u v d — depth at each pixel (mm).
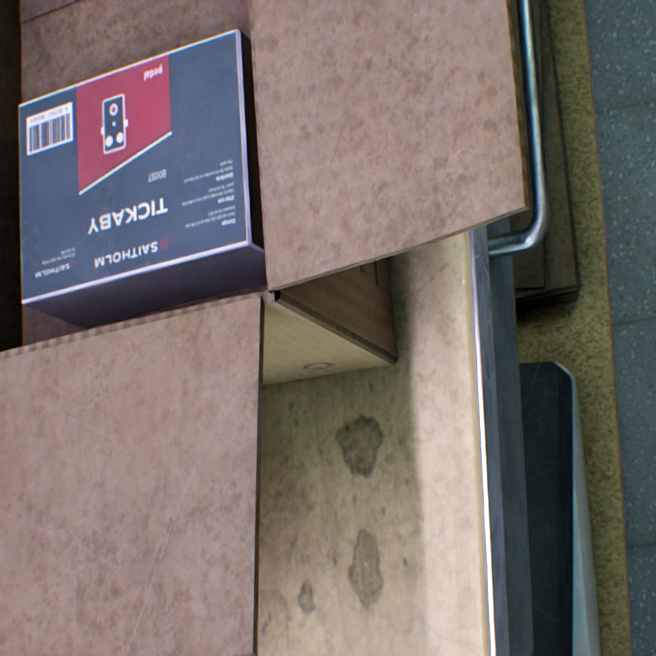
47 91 749
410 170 485
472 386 633
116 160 648
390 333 643
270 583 661
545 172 721
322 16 513
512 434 743
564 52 1281
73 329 719
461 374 635
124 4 735
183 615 492
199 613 490
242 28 702
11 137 741
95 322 709
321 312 558
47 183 664
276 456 668
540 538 1092
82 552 518
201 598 491
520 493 749
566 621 1111
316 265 503
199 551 496
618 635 1192
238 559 489
